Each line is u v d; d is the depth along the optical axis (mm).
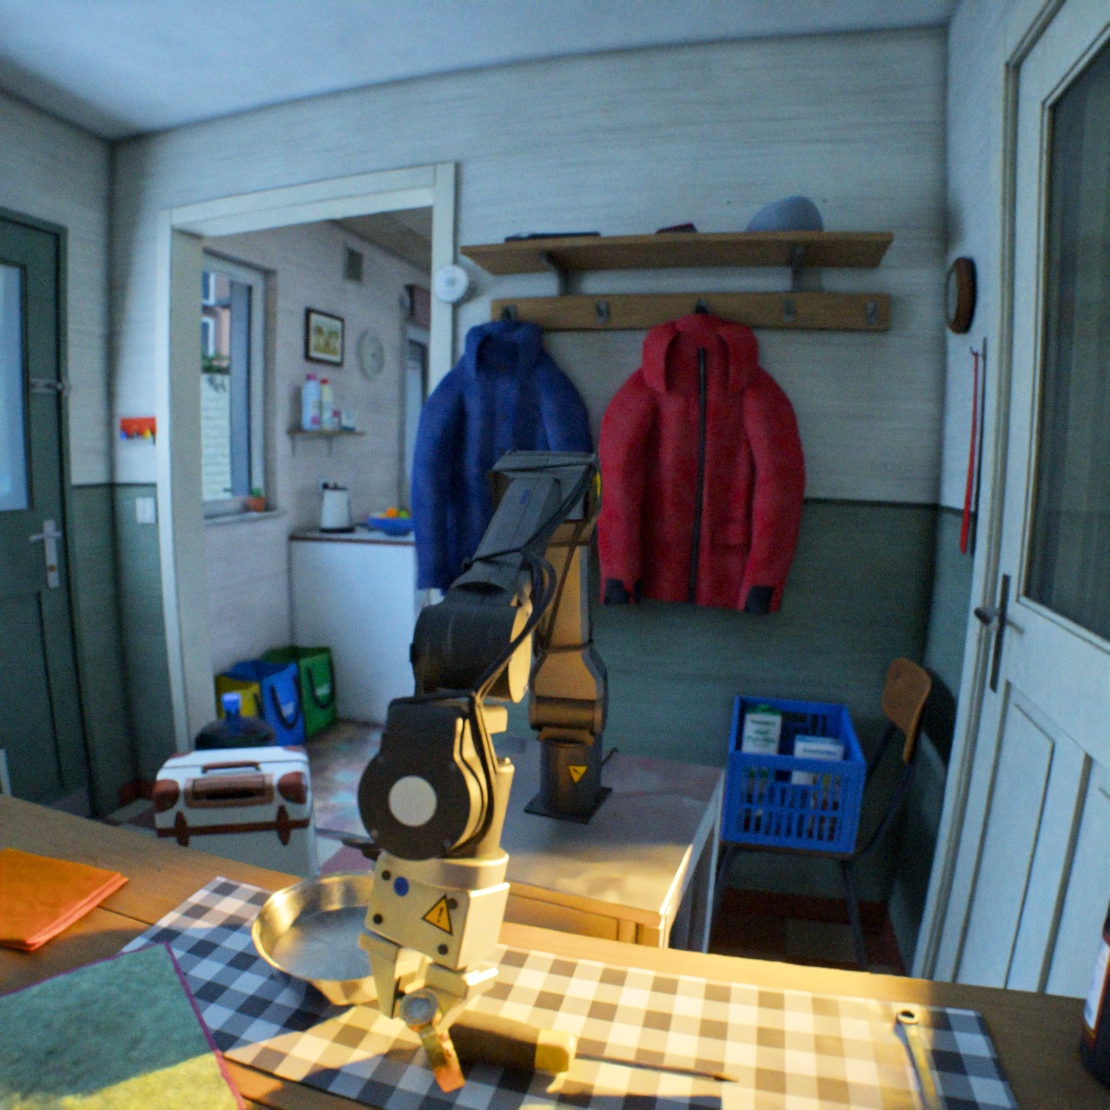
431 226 3767
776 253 1652
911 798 1791
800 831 1616
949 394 1649
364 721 3537
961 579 1505
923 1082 430
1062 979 880
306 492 3634
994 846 1199
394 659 3442
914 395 1726
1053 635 1022
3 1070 422
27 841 703
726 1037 484
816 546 1843
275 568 3422
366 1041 475
